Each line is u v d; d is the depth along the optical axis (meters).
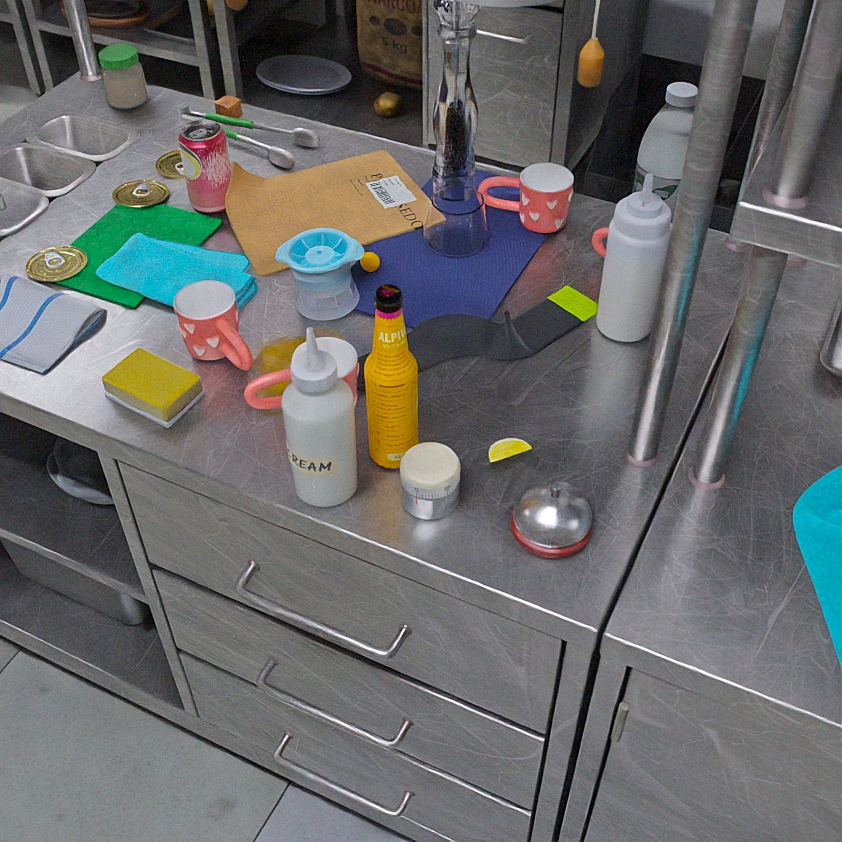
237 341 1.198
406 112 2.987
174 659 1.529
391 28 2.930
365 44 3.023
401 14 2.886
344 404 1.017
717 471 1.099
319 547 1.128
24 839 1.700
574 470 1.136
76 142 1.705
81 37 1.712
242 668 1.438
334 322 1.313
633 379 1.236
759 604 1.012
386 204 1.482
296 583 1.206
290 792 1.760
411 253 1.405
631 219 1.166
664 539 1.068
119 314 1.326
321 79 3.094
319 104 3.022
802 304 1.334
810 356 1.264
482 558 1.053
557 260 1.400
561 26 2.439
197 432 1.178
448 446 1.162
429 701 1.249
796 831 1.075
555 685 1.103
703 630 0.991
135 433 1.177
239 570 1.249
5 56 3.675
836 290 1.354
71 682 1.909
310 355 0.983
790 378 1.236
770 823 1.088
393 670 1.255
